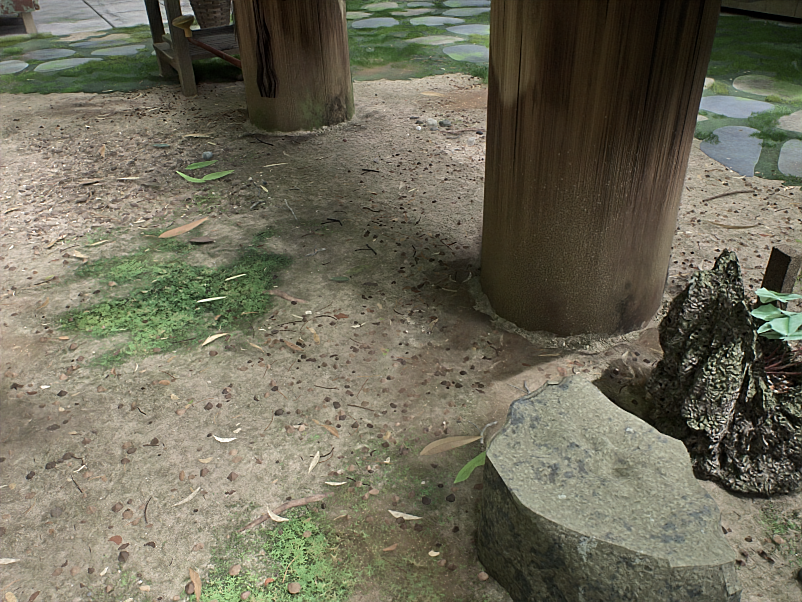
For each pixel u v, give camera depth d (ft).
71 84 7.221
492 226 3.020
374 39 8.601
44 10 11.703
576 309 2.895
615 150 2.513
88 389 2.846
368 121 5.818
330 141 5.434
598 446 1.961
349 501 2.294
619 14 2.259
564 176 2.605
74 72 7.685
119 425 2.640
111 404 2.755
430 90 6.579
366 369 2.897
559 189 2.641
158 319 3.296
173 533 2.200
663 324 2.337
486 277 3.203
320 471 2.406
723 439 2.247
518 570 1.873
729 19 8.996
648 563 1.611
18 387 2.860
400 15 10.056
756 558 2.047
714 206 4.154
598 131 2.478
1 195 4.689
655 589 1.609
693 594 1.593
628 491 1.805
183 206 4.464
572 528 1.684
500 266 3.019
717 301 2.152
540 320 2.981
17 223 4.319
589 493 1.784
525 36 2.436
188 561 2.105
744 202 4.185
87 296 3.490
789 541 2.099
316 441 2.540
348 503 2.286
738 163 4.707
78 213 4.412
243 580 2.040
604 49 2.327
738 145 5.005
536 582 1.832
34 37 9.483
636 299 2.948
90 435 2.604
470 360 2.923
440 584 2.001
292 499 2.304
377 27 9.286
